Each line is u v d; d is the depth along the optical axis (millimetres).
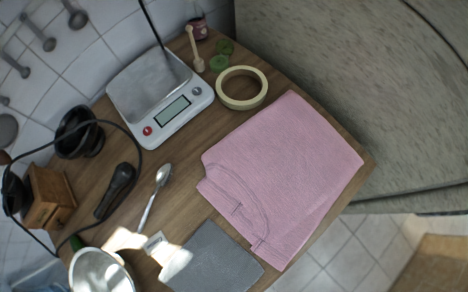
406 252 1117
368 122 293
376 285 1088
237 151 297
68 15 137
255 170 293
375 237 1140
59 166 312
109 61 293
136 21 260
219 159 294
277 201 292
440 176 216
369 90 241
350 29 182
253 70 315
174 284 274
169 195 302
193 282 277
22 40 91
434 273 794
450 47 83
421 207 300
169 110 297
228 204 295
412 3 81
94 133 265
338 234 1147
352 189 303
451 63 96
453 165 179
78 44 204
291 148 303
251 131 303
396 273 1095
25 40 97
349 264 1117
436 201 252
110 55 283
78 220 296
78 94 289
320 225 295
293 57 313
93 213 276
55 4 96
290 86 331
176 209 299
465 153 147
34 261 440
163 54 311
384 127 268
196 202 301
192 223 296
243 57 342
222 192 298
